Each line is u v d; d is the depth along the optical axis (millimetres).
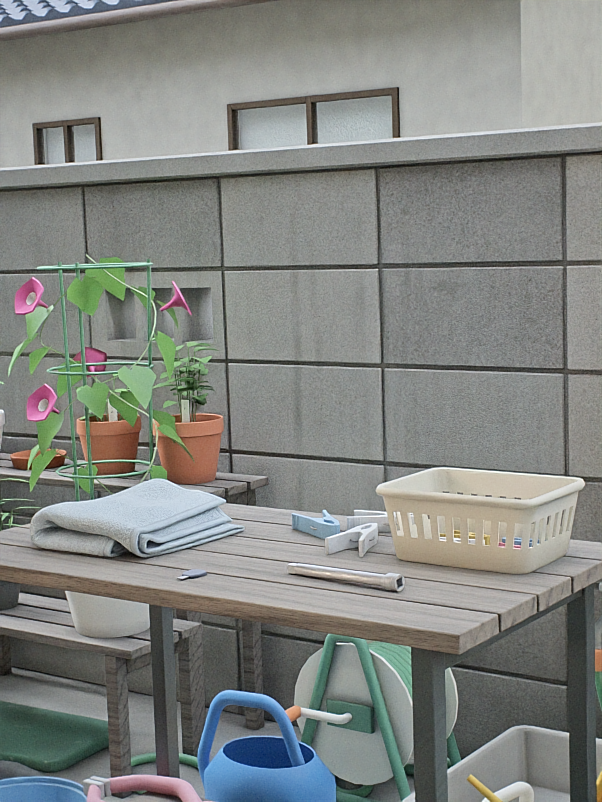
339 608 1431
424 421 2832
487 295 2719
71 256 3334
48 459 2861
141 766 2919
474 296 2735
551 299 2644
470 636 1344
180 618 2902
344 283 2903
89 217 3286
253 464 3095
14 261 3445
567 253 2614
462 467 2797
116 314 3322
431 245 2777
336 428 2957
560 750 2601
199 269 3125
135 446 3118
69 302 3355
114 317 3317
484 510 1545
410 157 2767
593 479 2644
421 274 2797
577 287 2610
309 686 2724
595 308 2595
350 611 1419
